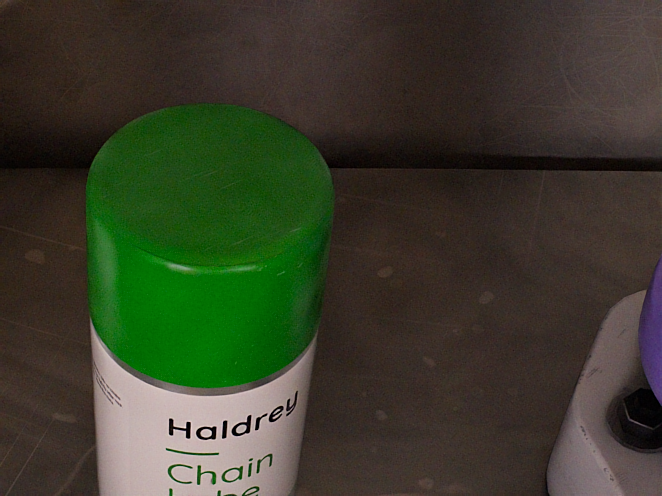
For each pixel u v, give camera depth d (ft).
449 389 1.793
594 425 1.572
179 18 1.903
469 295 1.913
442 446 1.727
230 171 1.186
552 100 2.069
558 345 1.863
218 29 1.923
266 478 1.348
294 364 1.255
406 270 1.935
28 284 1.853
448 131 2.095
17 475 1.637
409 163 2.134
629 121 2.112
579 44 1.998
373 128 2.078
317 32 1.943
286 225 1.146
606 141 2.138
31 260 1.884
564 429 1.626
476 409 1.774
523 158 2.148
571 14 1.958
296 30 1.937
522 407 1.782
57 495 1.623
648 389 1.560
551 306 1.912
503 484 1.694
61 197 1.975
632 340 1.669
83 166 2.076
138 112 2.014
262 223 1.145
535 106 2.075
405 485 1.681
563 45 1.997
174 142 1.206
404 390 1.785
